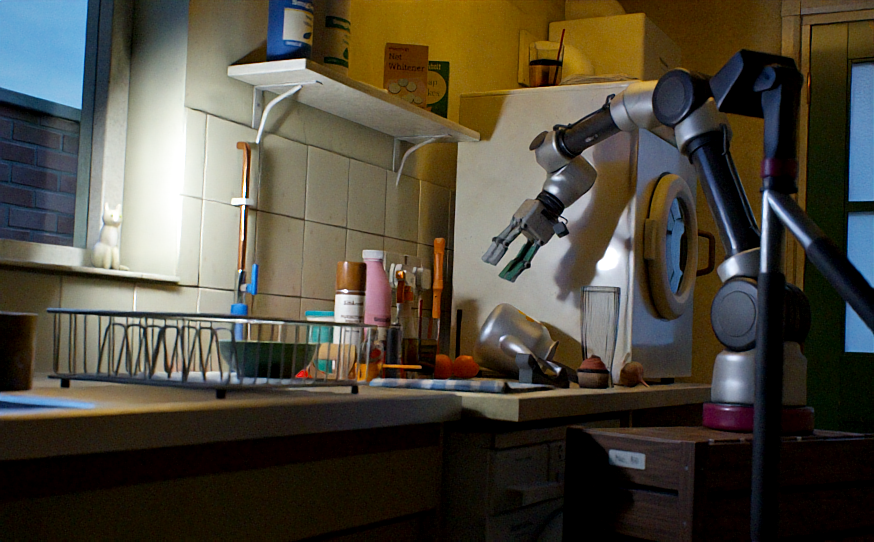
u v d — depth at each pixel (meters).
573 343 2.484
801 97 3.507
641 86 2.095
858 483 1.834
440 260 2.579
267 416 1.263
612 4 3.435
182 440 1.136
